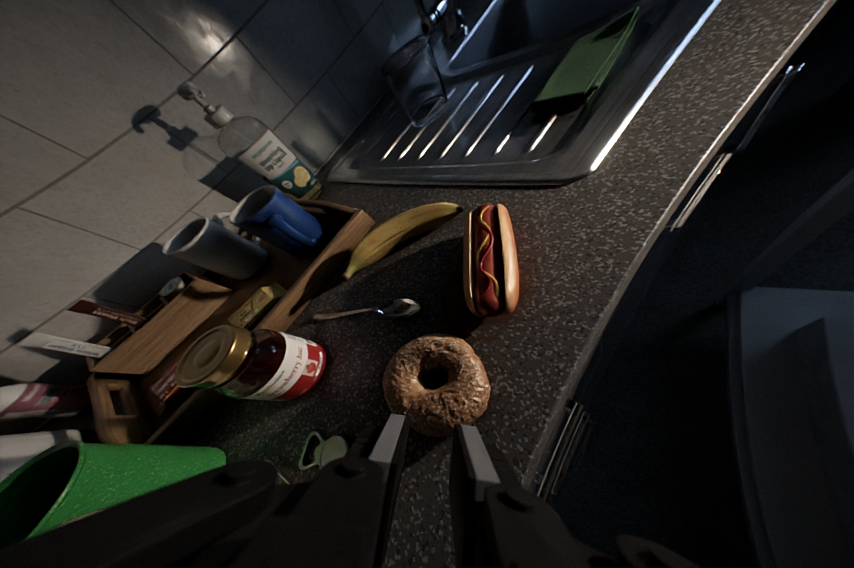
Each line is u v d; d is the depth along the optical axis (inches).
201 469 10.76
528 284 9.91
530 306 9.45
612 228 9.74
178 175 18.61
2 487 9.51
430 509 7.80
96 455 9.05
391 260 13.88
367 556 2.12
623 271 8.82
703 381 33.31
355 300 13.45
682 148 10.31
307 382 11.06
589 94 13.71
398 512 8.09
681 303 37.77
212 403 13.19
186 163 18.69
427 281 12.07
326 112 23.39
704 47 12.33
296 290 14.11
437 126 19.34
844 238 35.92
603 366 28.54
